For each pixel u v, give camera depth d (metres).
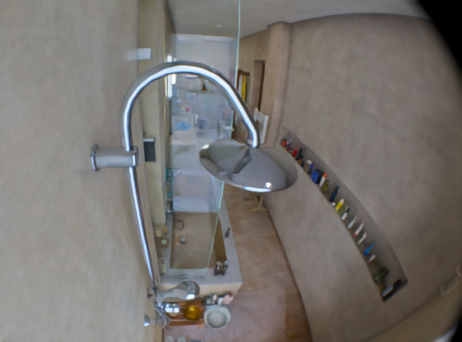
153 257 1.115
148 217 0.956
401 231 0.582
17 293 0.123
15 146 0.134
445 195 0.245
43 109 0.169
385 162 0.733
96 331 0.282
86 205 0.304
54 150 0.205
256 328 1.452
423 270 0.340
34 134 0.161
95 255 0.331
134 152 0.320
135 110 0.617
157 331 1.153
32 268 0.155
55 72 0.173
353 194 1.085
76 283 0.248
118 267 0.464
